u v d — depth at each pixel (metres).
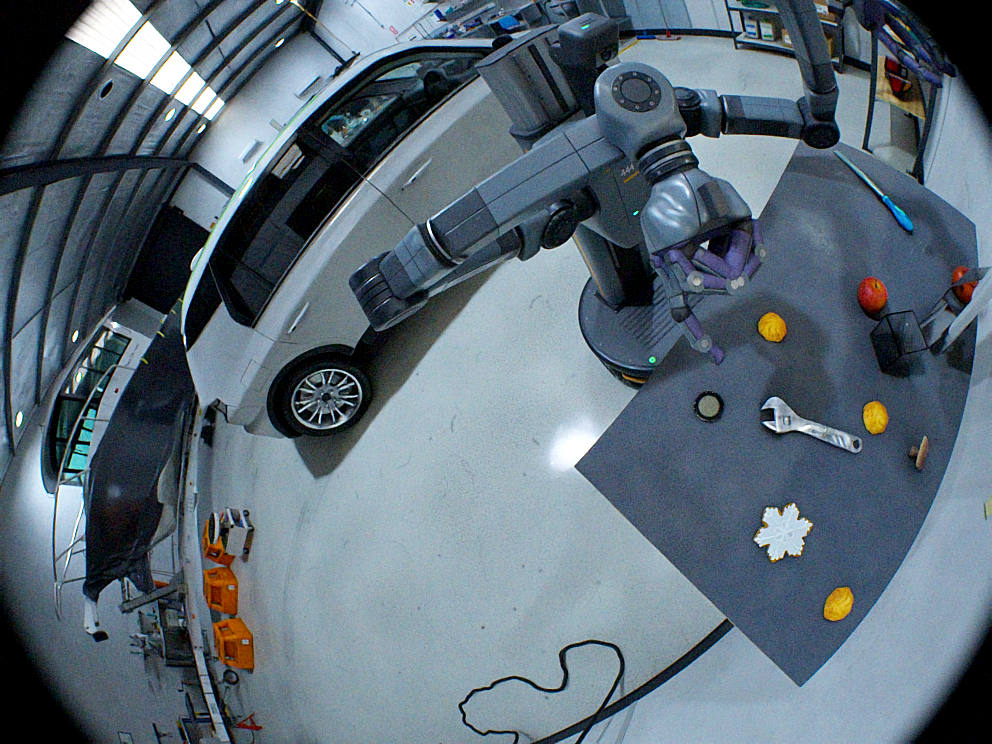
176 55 1.938
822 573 0.283
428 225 0.384
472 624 1.266
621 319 1.178
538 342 1.661
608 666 0.921
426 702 1.172
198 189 7.252
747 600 0.338
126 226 4.715
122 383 2.864
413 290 0.444
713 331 0.527
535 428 1.496
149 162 3.482
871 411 0.305
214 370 1.422
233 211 1.144
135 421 2.725
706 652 0.700
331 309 1.645
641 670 0.853
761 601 0.325
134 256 6.506
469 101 1.360
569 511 1.273
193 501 3.357
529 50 0.449
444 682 1.188
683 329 0.307
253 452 3.228
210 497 3.989
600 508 1.213
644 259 1.068
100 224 3.077
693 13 1.759
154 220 6.579
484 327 1.894
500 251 0.547
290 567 2.122
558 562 1.209
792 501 0.359
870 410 0.307
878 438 0.293
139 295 7.361
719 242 0.273
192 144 6.051
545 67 0.486
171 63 2.003
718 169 1.427
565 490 1.316
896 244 0.314
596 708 0.848
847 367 0.360
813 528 0.321
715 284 0.246
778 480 0.384
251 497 2.919
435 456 1.738
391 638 1.432
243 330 1.412
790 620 0.281
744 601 0.340
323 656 1.615
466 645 1.232
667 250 0.260
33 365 1.898
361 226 1.470
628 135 0.235
